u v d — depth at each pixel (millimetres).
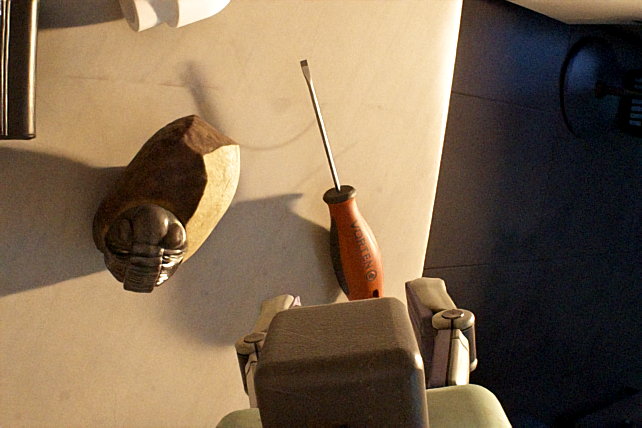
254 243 294
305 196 303
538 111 1506
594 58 1556
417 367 72
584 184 1705
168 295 275
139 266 191
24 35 181
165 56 247
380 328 80
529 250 1626
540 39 1449
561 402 1973
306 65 270
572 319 1858
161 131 213
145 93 246
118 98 240
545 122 1533
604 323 1997
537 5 1097
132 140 248
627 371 2234
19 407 246
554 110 1543
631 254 1986
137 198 197
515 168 1507
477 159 1421
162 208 194
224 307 293
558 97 1541
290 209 300
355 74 301
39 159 228
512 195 1526
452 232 1434
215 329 293
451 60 334
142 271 191
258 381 73
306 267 314
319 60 288
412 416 72
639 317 2161
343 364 72
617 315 2042
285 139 289
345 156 310
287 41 276
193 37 251
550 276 1718
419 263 358
